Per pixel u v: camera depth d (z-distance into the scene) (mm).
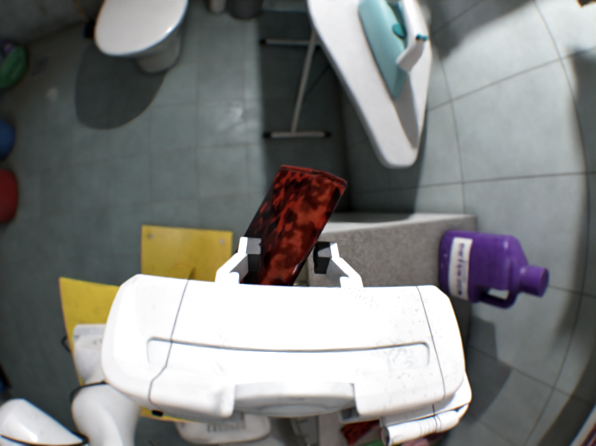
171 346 112
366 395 102
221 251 1295
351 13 521
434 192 817
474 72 555
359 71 532
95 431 211
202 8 1198
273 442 1167
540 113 392
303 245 176
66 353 1069
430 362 115
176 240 1237
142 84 1155
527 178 466
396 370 114
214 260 1288
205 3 1199
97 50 1051
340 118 1434
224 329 122
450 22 570
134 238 1193
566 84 298
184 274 1080
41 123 988
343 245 545
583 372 260
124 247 1179
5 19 477
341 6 514
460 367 112
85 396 244
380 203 1165
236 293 138
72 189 1084
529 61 374
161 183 1219
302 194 188
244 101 1301
